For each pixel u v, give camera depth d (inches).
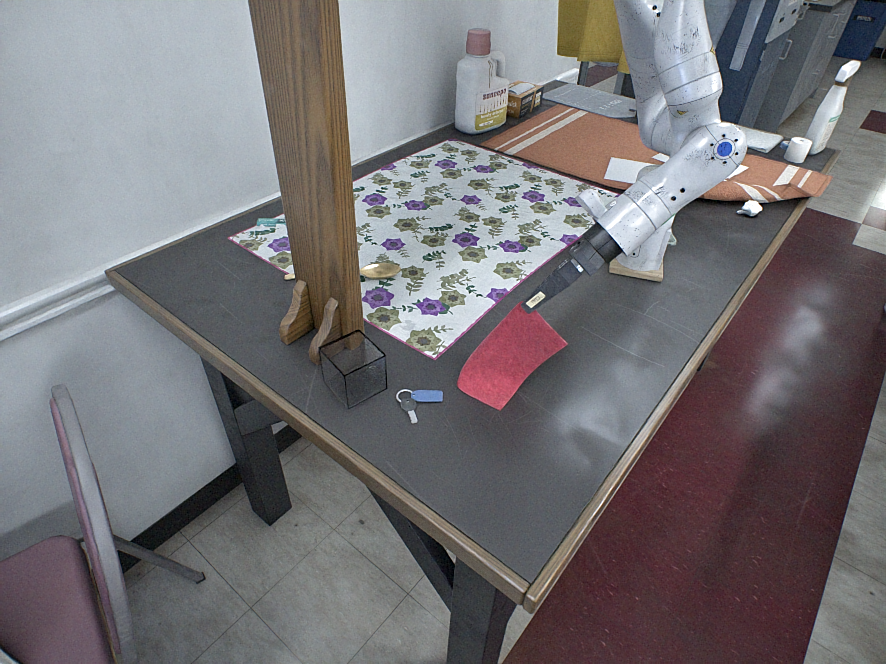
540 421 34.53
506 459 32.26
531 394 36.26
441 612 60.42
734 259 49.54
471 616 41.21
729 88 128.09
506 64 78.53
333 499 70.63
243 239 49.64
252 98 50.20
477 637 42.47
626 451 32.94
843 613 61.60
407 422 34.16
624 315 42.91
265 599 60.93
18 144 38.03
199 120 47.23
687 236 52.39
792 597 62.79
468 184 59.36
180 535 66.32
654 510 70.76
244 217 52.69
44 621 40.24
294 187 33.33
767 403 85.56
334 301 36.58
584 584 63.23
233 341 39.33
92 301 46.69
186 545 65.39
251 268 46.28
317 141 29.81
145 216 47.13
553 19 82.98
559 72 91.05
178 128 46.13
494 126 71.16
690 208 56.72
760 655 58.05
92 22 38.35
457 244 50.05
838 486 74.35
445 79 69.70
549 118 75.16
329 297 37.02
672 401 36.36
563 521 29.33
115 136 42.61
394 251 48.85
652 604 61.74
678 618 60.67
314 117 29.00
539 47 83.26
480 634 41.80
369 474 31.24
